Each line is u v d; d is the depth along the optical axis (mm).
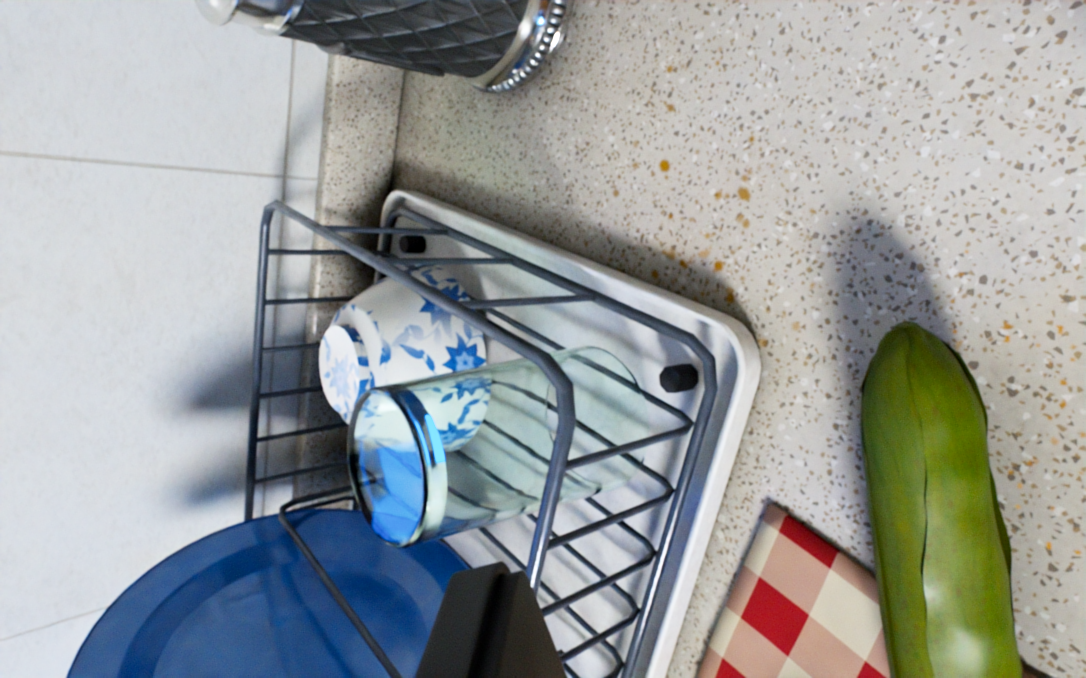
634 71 301
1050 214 193
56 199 353
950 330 214
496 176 379
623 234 313
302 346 425
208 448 460
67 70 337
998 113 200
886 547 198
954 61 208
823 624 251
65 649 444
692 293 287
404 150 449
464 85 394
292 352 476
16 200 342
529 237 349
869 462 200
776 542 263
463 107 397
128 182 372
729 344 271
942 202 213
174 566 372
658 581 289
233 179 408
